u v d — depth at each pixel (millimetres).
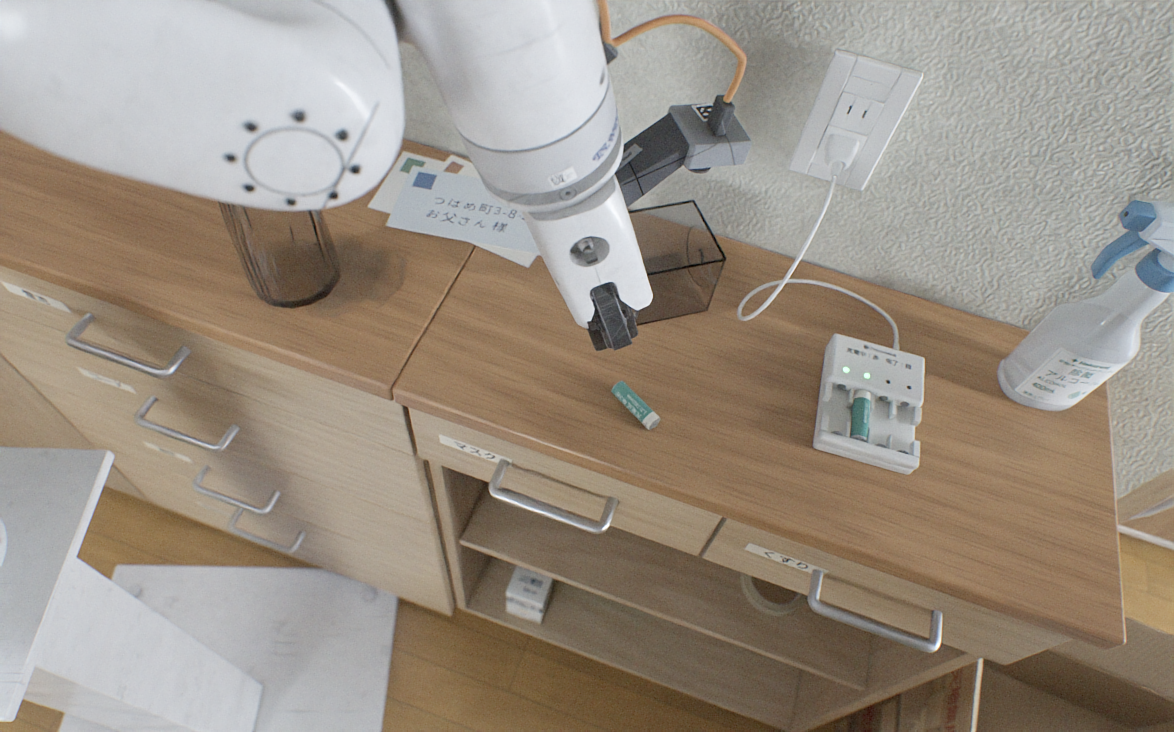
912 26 558
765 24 593
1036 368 658
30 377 1005
